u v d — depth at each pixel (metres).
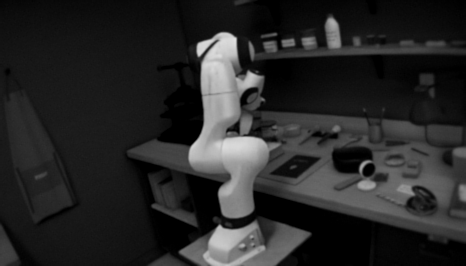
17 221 1.907
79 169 2.151
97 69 2.141
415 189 1.003
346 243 2.131
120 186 2.366
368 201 1.146
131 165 2.404
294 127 1.994
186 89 2.191
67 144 2.077
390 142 1.566
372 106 1.679
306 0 1.720
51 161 1.982
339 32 1.658
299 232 1.195
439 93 1.380
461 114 1.328
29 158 1.888
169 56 2.489
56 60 1.952
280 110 2.158
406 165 1.270
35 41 1.845
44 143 1.937
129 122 2.350
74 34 2.000
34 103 1.902
